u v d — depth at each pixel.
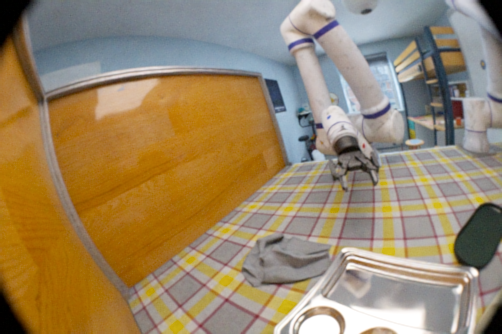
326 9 0.381
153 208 0.538
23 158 0.100
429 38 0.612
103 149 0.407
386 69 2.351
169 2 0.694
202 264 0.494
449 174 0.382
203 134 0.744
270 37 1.792
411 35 1.525
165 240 0.554
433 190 0.378
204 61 1.477
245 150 0.957
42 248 0.091
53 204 0.203
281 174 1.152
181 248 0.601
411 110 2.245
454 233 0.197
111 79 0.394
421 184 0.446
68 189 0.300
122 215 0.443
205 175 0.737
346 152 0.424
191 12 0.913
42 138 0.211
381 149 2.945
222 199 0.800
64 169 0.292
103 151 0.407
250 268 0.402
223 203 0.802
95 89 0.366
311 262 0.372
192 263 0.508
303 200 0.718
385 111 0.538
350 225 0.455
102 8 0.398
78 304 0.100
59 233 0.177
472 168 0.300
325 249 0.395
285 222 0.605
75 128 0.322
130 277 0.412
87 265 0.240
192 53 1.355
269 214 0.699
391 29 1.486
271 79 2.504
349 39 0.442
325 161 1.112
